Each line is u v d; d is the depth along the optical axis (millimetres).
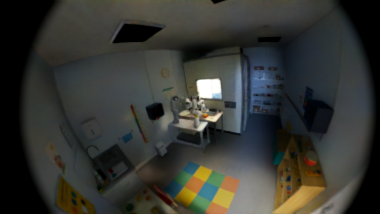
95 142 1288
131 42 1217
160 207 907
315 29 609
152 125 2401
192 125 2474
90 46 784
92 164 1099
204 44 2511
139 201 954
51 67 487
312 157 653
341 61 333
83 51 783
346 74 301
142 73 2014
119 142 1708
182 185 1671
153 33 1162
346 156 252
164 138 2763
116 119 1648
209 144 2715
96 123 1236
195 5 721
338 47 320
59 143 429
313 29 655
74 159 599
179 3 653
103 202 610
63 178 264
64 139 560
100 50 1051
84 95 1096
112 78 1490
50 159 223
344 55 272
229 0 602
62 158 383
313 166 616
